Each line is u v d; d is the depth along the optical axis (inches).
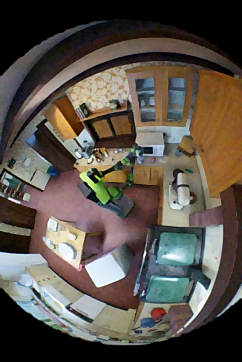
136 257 59.86
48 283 35.57
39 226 93.90
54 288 33.66
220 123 13.31
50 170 128.73
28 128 58.30
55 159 101.27
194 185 42.57
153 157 53.31
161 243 33.40
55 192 114.94
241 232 7.08
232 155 11.50
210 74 7.40
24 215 84.81
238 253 5.52
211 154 19.93
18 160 78.34
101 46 2.59
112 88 33.86
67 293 35.37
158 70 17.20
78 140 74.46
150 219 72.36
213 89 10.47
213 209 19.82
